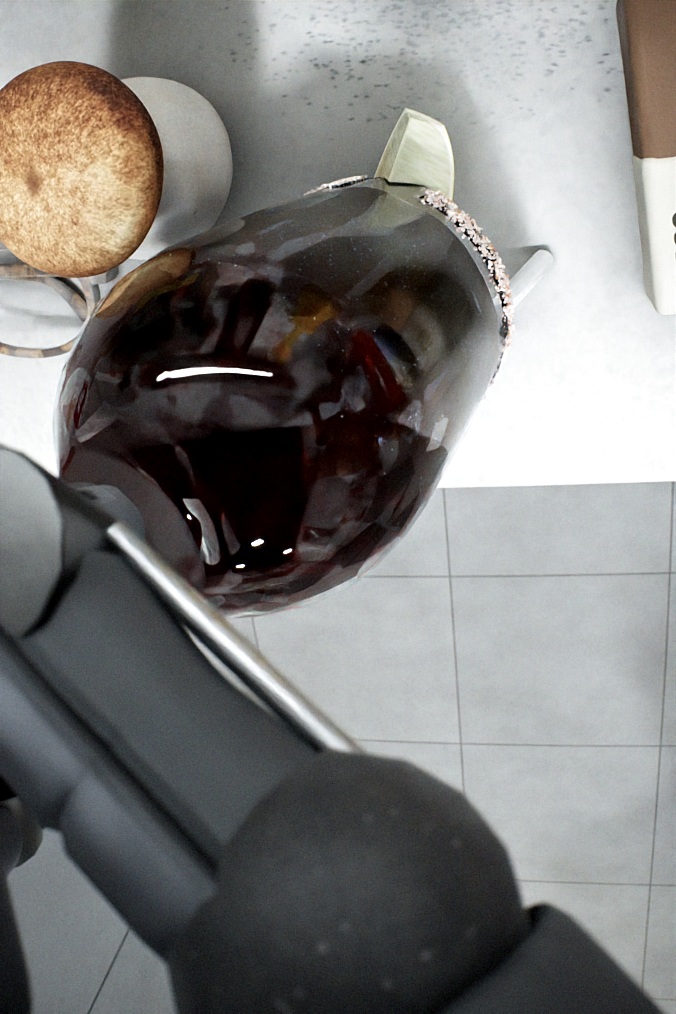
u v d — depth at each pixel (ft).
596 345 0.895
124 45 0.895
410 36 0.835
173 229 0.804
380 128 0.870
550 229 0.868
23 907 3.464
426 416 0.626
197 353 0.556
